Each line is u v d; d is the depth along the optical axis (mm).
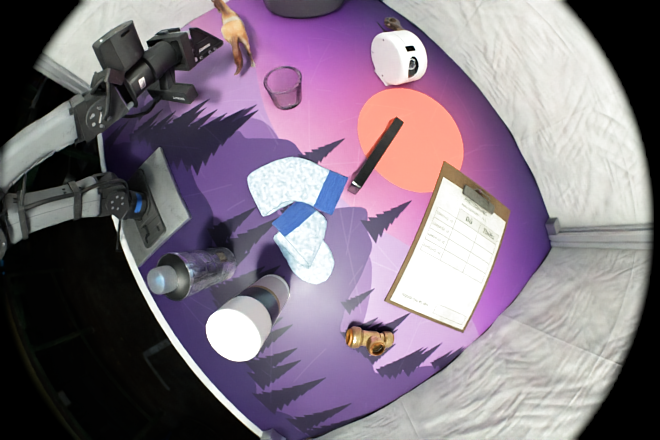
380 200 395
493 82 352
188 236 393
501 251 392
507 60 270
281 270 391
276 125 401
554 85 197
